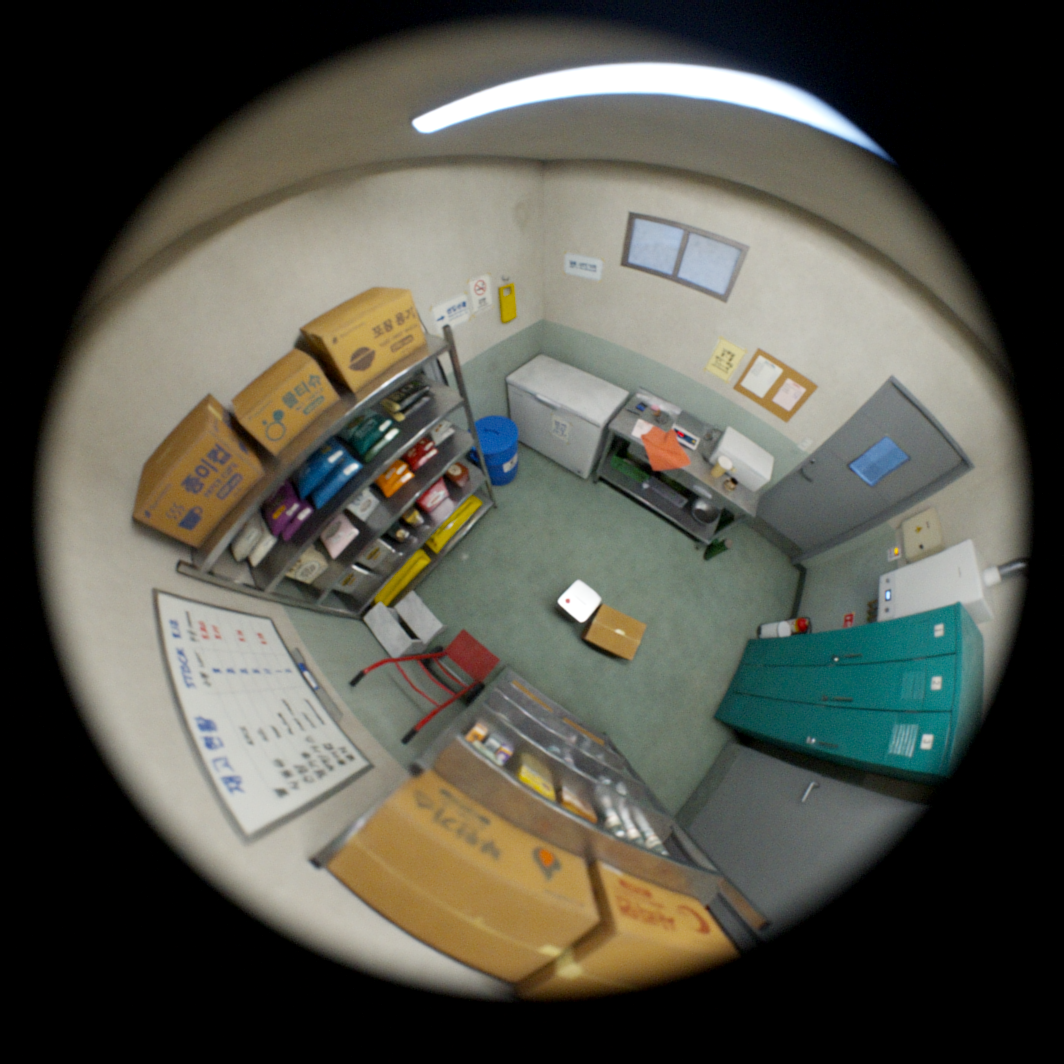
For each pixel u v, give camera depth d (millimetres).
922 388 563
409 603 1929
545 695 1817
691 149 389
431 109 209
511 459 2397
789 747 942
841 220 359
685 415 1922
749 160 303
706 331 1429
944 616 375
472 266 1319
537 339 2350
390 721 939
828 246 550
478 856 255
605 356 2142
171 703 219
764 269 889
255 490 714
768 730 1053
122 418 322
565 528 2494
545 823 395
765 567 2232
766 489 1949
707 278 2943
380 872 195
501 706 1069
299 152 201
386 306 806
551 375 2268
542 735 1001
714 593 2149
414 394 1291
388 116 199
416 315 938
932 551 687
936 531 675
